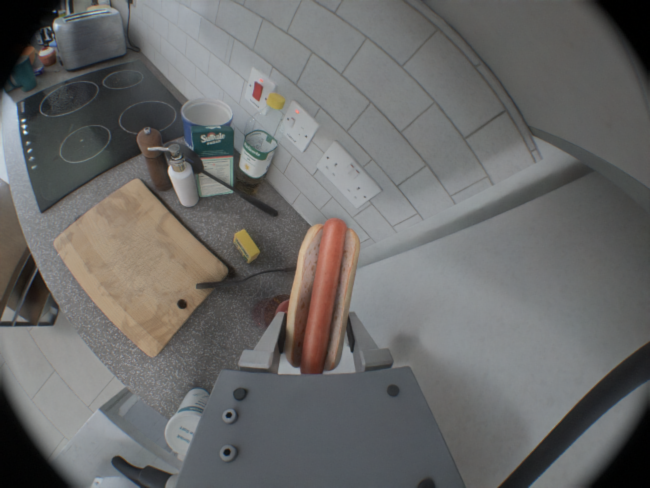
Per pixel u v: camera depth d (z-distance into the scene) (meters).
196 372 0.277
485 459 0.057
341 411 0.061
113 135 0.298
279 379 0.074
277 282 0.446
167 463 0.225
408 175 0.314
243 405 0.059
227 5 0.211
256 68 0.300
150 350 0.235
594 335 0.054
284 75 0.292
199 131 0.283
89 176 0.248
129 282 0.253
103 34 0.209
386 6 0.148
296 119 0.342
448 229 0.343
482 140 0.209
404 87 0.221
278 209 0.523
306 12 0.191
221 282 0.299
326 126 0.332
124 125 0.321
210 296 0.350
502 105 0.164
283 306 0.231
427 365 0.154
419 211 0.348
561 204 0.136
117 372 0.191
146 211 0.310
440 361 0.147
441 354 0.152
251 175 0.417
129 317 0.233
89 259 0.214
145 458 0.200
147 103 0.375
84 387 0.415
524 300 0.121
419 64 0.188
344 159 0.352
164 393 0.226
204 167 0.345
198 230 0.382
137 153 0.332
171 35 0.305
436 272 0.255
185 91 0.451
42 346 0.329
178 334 0.287
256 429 0.050
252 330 0.372
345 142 0.336
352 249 0.134
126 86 0.338
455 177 0.268
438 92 0.201
